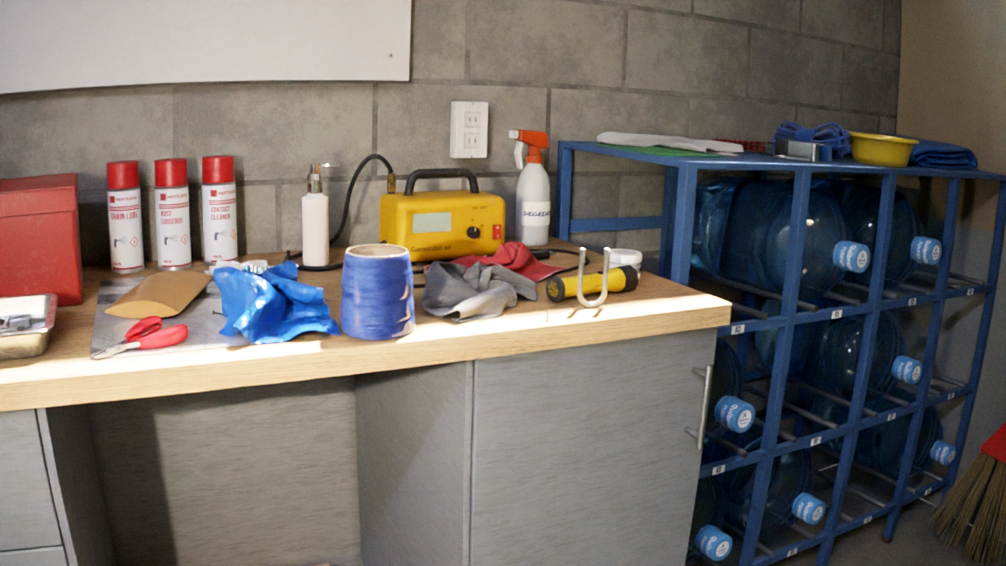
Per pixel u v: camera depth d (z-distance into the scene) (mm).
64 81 1243
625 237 1904
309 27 1425
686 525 1386
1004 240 1962
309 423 1644
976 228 2051
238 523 1622
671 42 1830
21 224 1043
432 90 1599
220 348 964
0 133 1234
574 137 1774
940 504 2178
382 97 1556
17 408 814
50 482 886
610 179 1844
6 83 1192
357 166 1568
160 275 1205
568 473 1227
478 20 1603
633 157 1506
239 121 1440
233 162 1386
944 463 2001
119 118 1335
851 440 1798
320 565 1715
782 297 1585
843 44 2101
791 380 2091
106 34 1257
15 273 1054
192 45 1335
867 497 2023
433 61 1584
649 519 1337
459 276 1254
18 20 1173
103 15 1245
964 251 2100
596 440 1236
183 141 1401
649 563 1368
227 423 1561
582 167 1802
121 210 1296
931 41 2109
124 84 1297
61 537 894
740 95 1964
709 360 1305
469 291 1192
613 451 1258
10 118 1237
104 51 1264
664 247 1940
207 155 1429
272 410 1599
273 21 1391
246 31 1374
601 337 1165
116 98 1323
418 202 1412
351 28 1462
